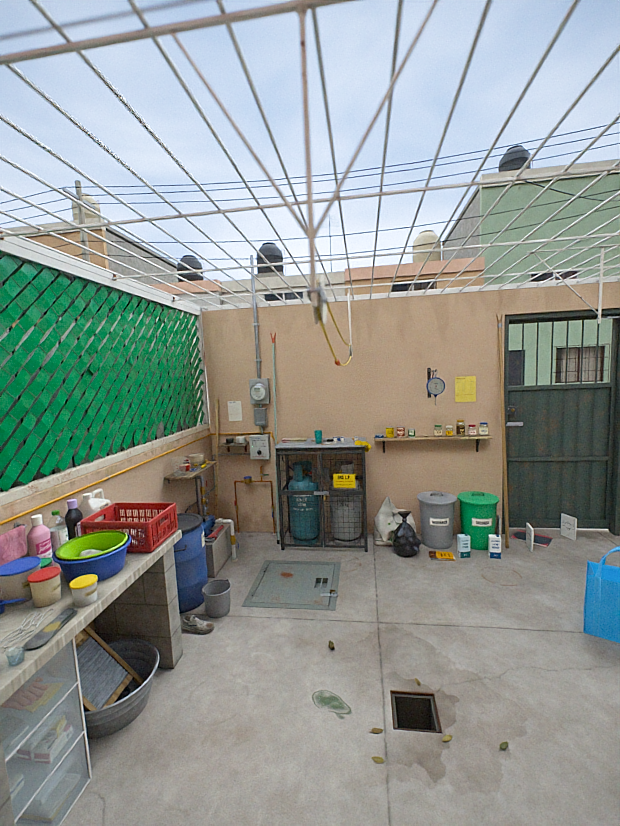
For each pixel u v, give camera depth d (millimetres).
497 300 3563
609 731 1755
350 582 3086
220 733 1833
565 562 3241
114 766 1699
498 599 2775
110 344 2563
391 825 1433
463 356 3664
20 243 1879
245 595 2971
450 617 2601
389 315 3713
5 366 1800
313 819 1464
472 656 2244
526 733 1764
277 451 3587
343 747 1738
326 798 1533
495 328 3595
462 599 2795
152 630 2241
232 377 4005
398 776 1604
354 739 1773
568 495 3800
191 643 2463
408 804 1499
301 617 2673
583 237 2151
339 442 3659
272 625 2603
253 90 938
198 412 3899
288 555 3591
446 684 2056
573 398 3686
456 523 3865
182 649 2361
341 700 1986
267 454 3975
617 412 3597
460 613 2638
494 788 1542
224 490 4171
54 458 2071
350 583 3072
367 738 1775
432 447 3807
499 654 2250
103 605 1600
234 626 2610
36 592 1546
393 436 3764
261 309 3877
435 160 1292
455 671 2140
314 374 3882
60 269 2125
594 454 3727
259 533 4118
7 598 1578
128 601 2240
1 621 1476
